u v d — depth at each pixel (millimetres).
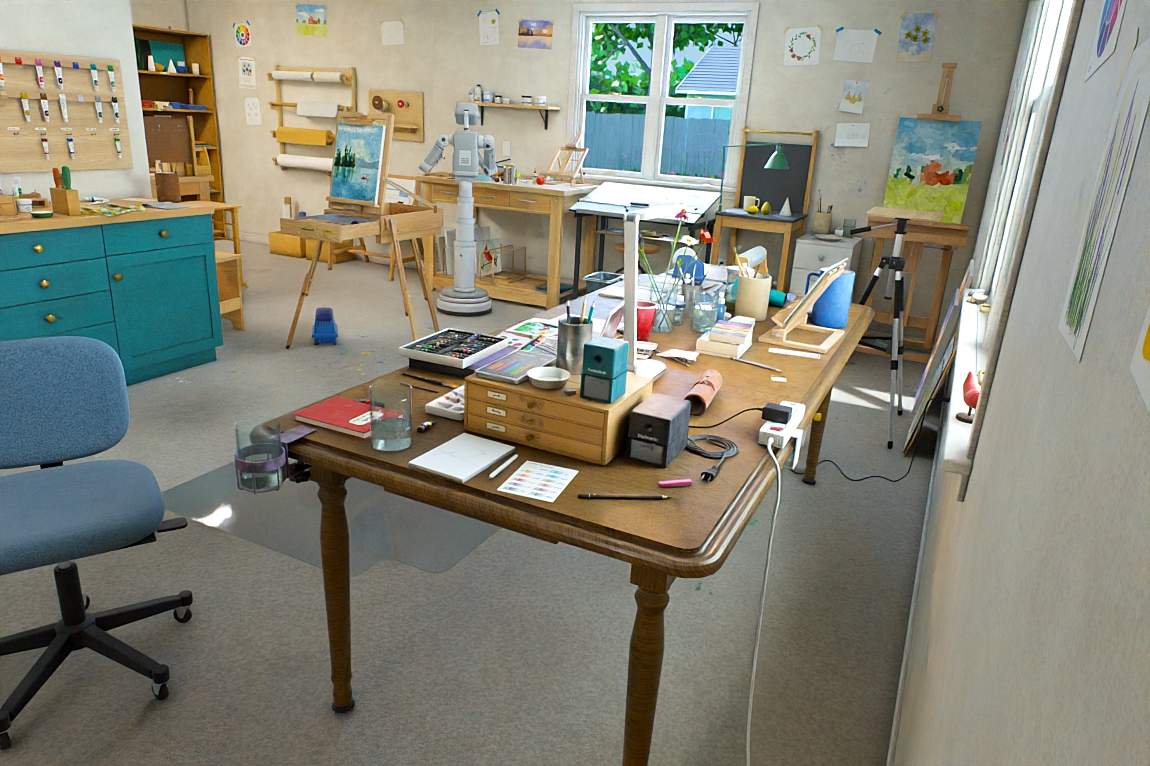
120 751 1758
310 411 1679
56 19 3730
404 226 4324
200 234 4056
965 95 4863
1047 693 424
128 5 4021
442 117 6591
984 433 1201
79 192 3981
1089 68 842
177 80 7609
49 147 3799
